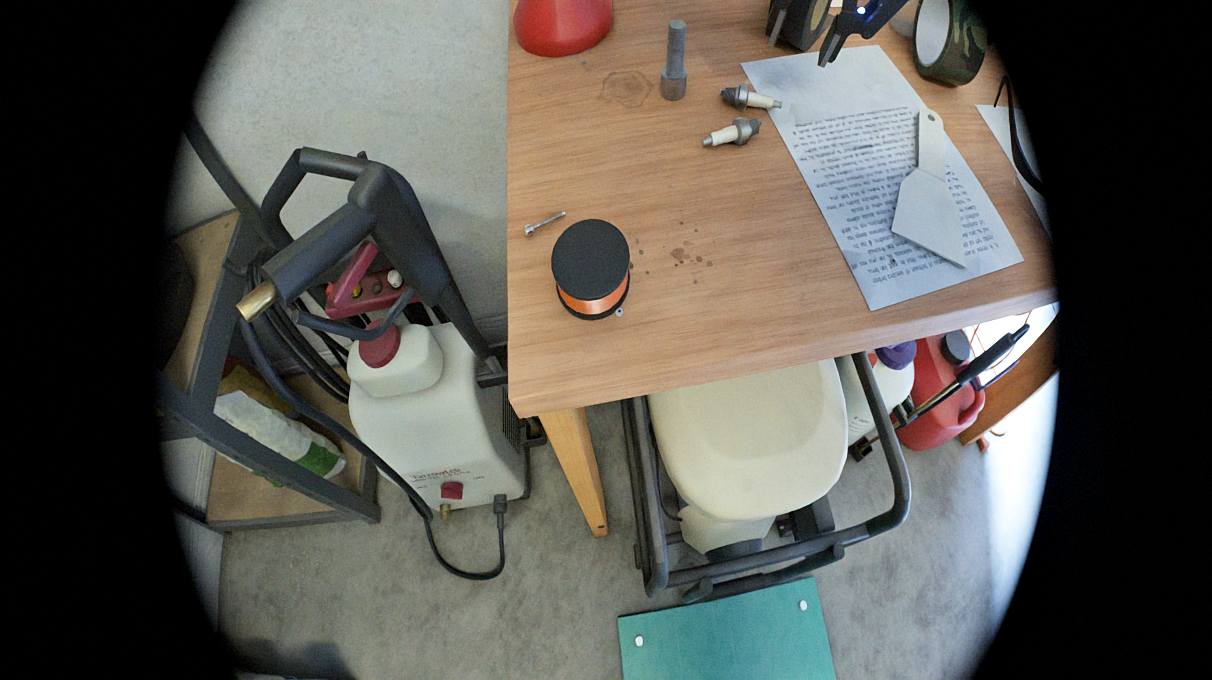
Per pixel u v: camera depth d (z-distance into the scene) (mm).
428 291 521
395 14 591
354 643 999
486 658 978
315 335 1153
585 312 338
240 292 719
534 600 1029
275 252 608
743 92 421
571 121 448
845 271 346
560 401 334
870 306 329
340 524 1132
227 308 682
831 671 898
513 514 1120
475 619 1017
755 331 328
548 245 379
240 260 724
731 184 394
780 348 322
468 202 895
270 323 631
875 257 349
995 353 637
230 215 743
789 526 833
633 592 1022
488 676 961
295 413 1162
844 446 635
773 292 342
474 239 979
